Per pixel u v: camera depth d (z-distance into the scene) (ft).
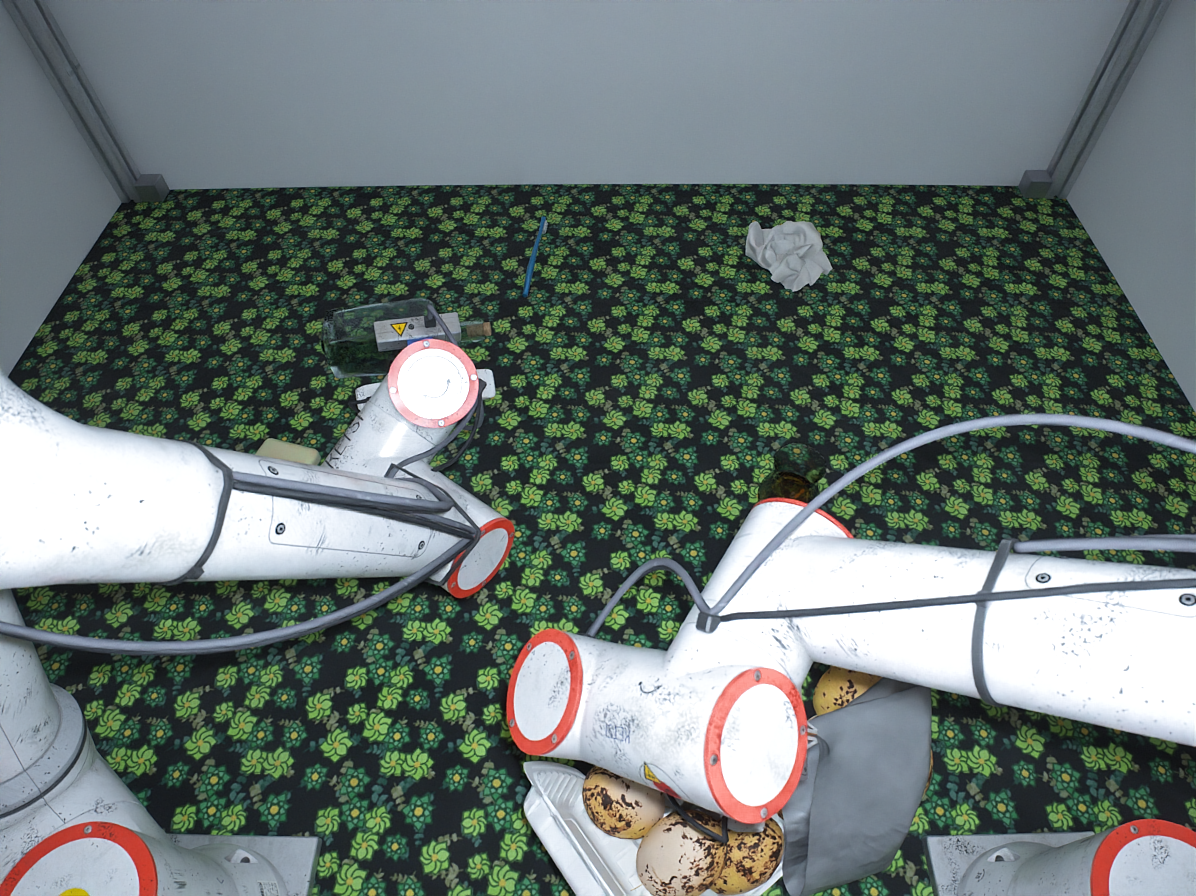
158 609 2.827
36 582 1.045
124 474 1.101
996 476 3.187
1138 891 1.609
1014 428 3.345
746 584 1.433
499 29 3.745
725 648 1.351
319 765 2.487
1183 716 0.963
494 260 4.053
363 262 4.050
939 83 3.964
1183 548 1.020
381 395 2.187
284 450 3.184
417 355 2.143
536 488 3.159
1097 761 2.480
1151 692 0.981
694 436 3.322
